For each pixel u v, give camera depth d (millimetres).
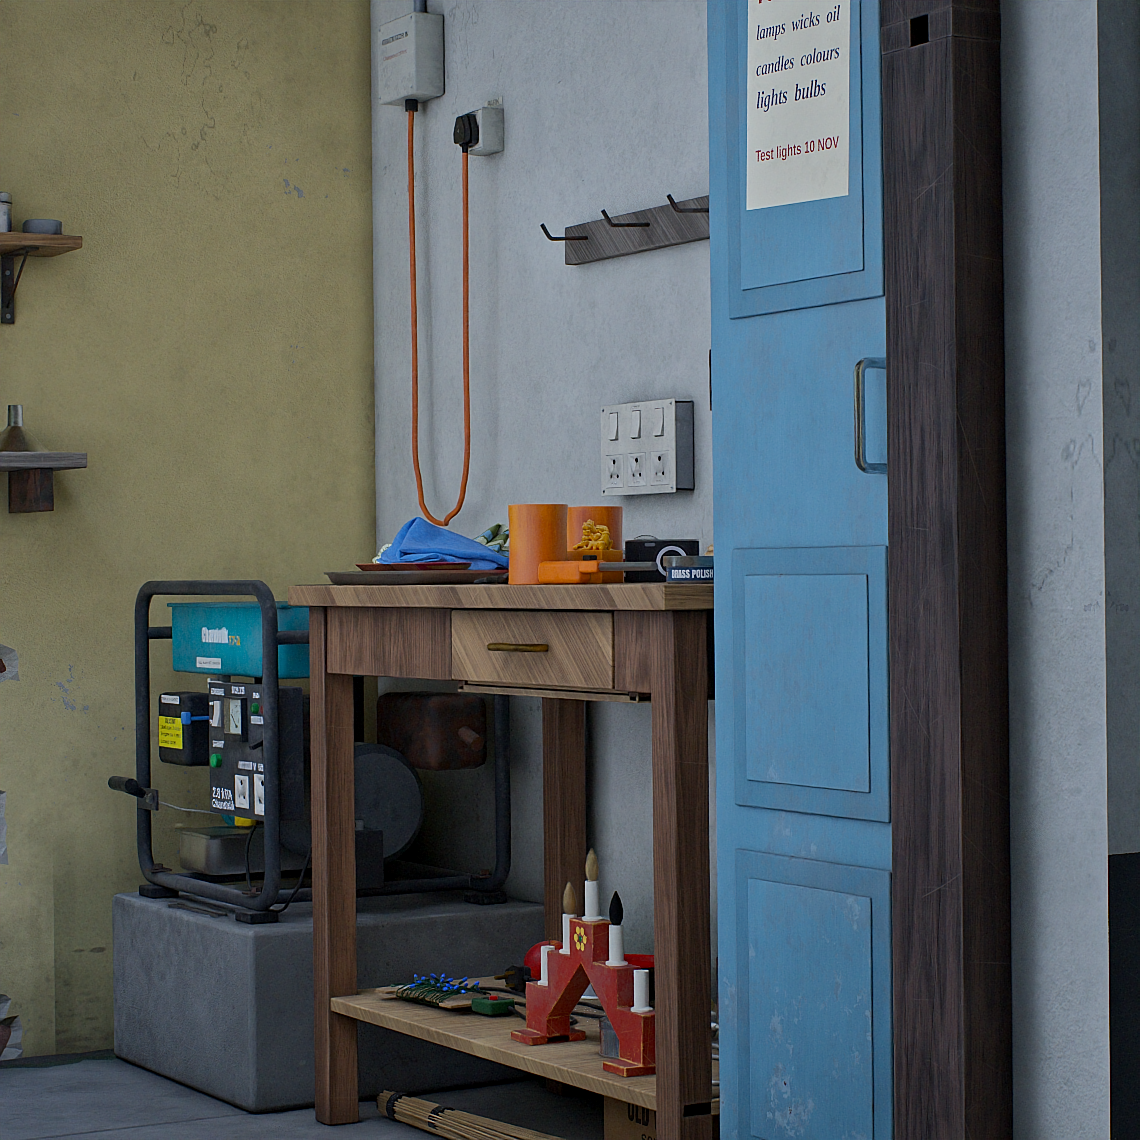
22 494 4467
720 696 3082
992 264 2103
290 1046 4095
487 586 3496
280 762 4131
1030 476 2086
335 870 3987
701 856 3180
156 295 4671
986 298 2099
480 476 4545
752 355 3020
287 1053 4092
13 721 4534
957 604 2085
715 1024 3569
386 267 4839
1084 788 2035
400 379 4795
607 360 4189
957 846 2088
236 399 4746
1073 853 2046
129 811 4638
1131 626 2027
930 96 2108
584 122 4242
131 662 4642
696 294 3972
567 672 3377
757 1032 3010
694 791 3176
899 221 2143
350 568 4857
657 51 4057
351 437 4860
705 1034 3181
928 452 2114
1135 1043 2027
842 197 2860
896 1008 2156
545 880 4220
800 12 2921
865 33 2826
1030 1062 2091
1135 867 2028
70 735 4585
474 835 4574
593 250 4176
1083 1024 2038
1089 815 2031
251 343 4762
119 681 4631
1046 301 2067
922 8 2115
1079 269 2035
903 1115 2149
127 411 4642
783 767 2963
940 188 2098
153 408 4666
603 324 4199
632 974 3406
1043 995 2077
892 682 2157
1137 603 2031
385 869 4656
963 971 2083
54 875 4568
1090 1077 2032
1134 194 2032
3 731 4525
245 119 4759
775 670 2974
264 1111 4077
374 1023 3857
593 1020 3753
